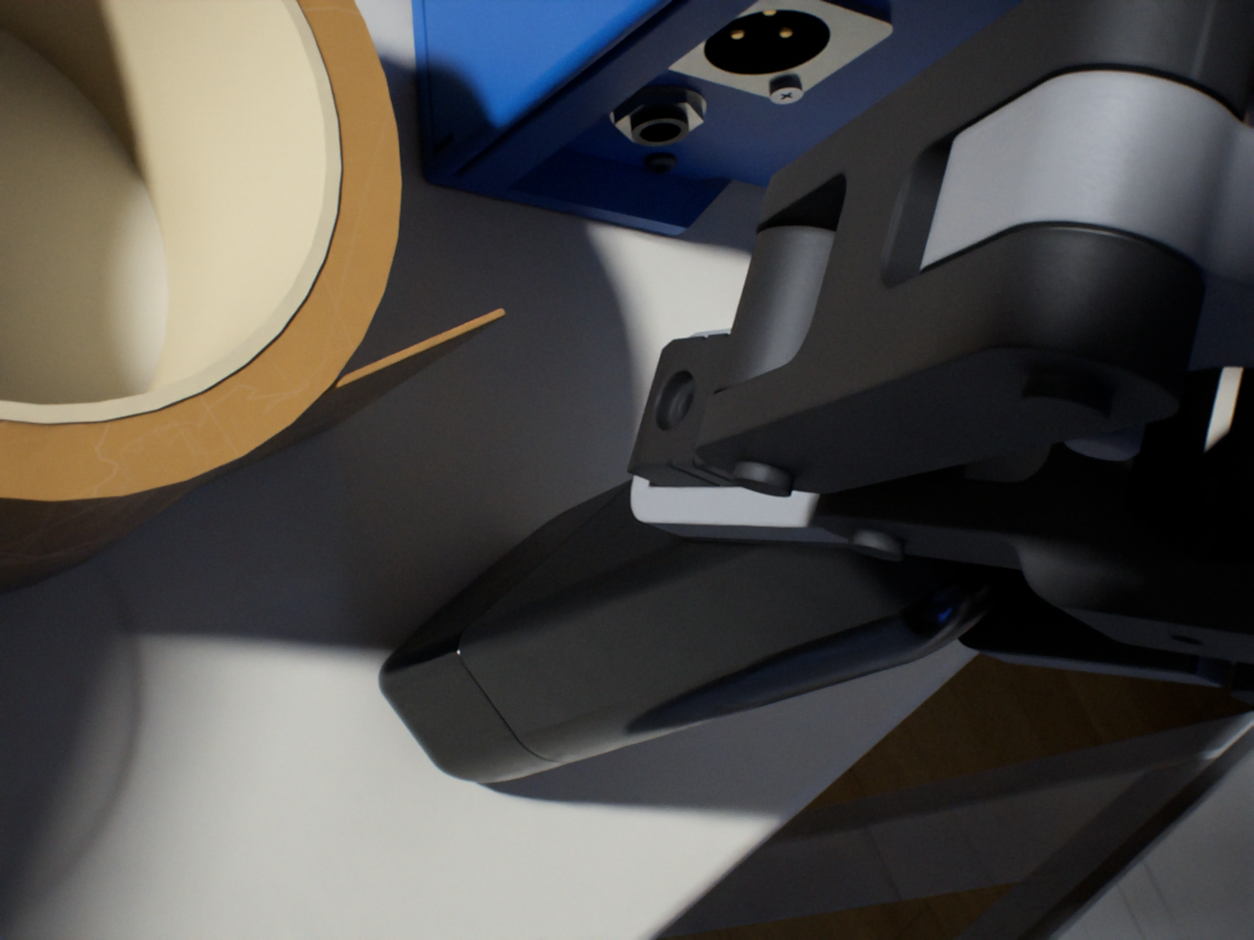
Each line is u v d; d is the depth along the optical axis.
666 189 0.320
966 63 0.117
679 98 0.292
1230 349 0.112
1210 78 0.101
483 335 0.292
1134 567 0.139
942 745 1.382
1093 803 0.655
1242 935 0.561
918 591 0.184
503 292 0.297
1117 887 0.534
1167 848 0.552
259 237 0.237
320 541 0.263
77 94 0.261
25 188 0.252
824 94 0.299
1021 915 0.547
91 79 0.259
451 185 0.295
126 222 0.260
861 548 0.162
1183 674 0.197
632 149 0.311
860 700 0.317
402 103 0.297
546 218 0.307
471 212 0.298
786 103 0.293
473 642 0.234
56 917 0.225
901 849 0.730
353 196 0.225
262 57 0.234
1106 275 0.098
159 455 0.199
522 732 0.237
